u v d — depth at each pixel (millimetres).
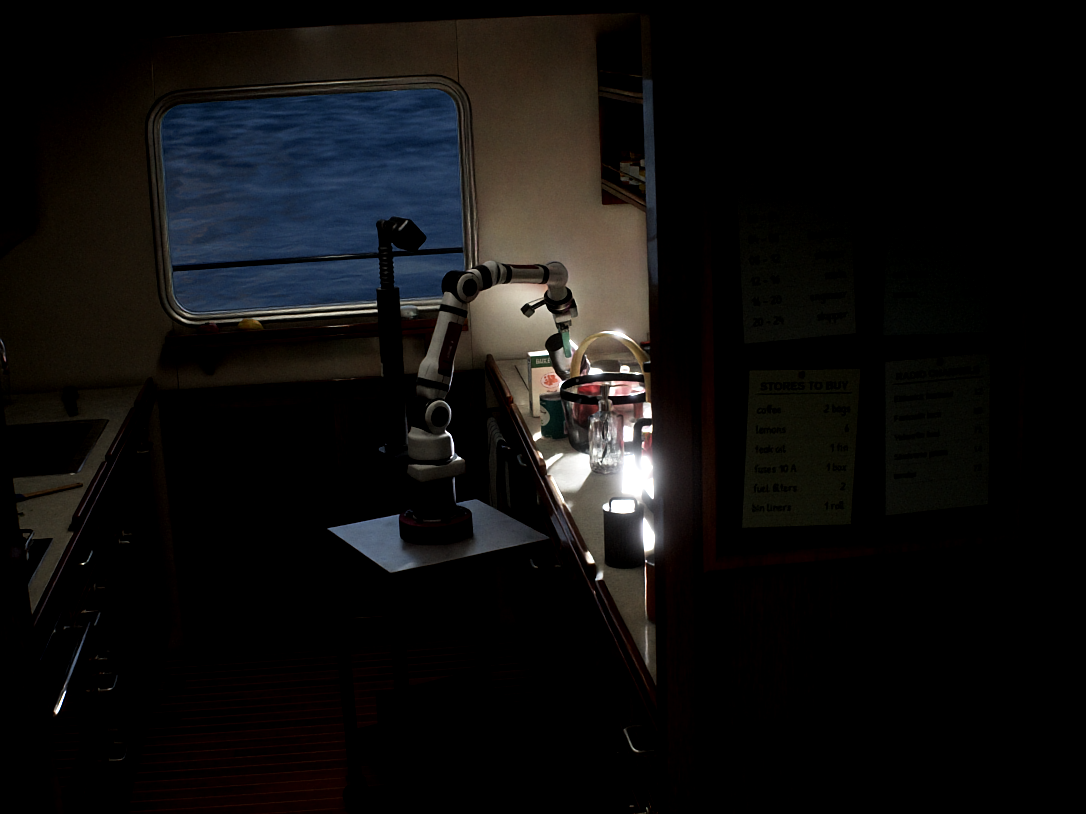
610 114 4535
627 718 2715
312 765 4051
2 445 1862
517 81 4523
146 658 4241
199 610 4778
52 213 4434
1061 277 1938
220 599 4783
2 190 4371
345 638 3692
